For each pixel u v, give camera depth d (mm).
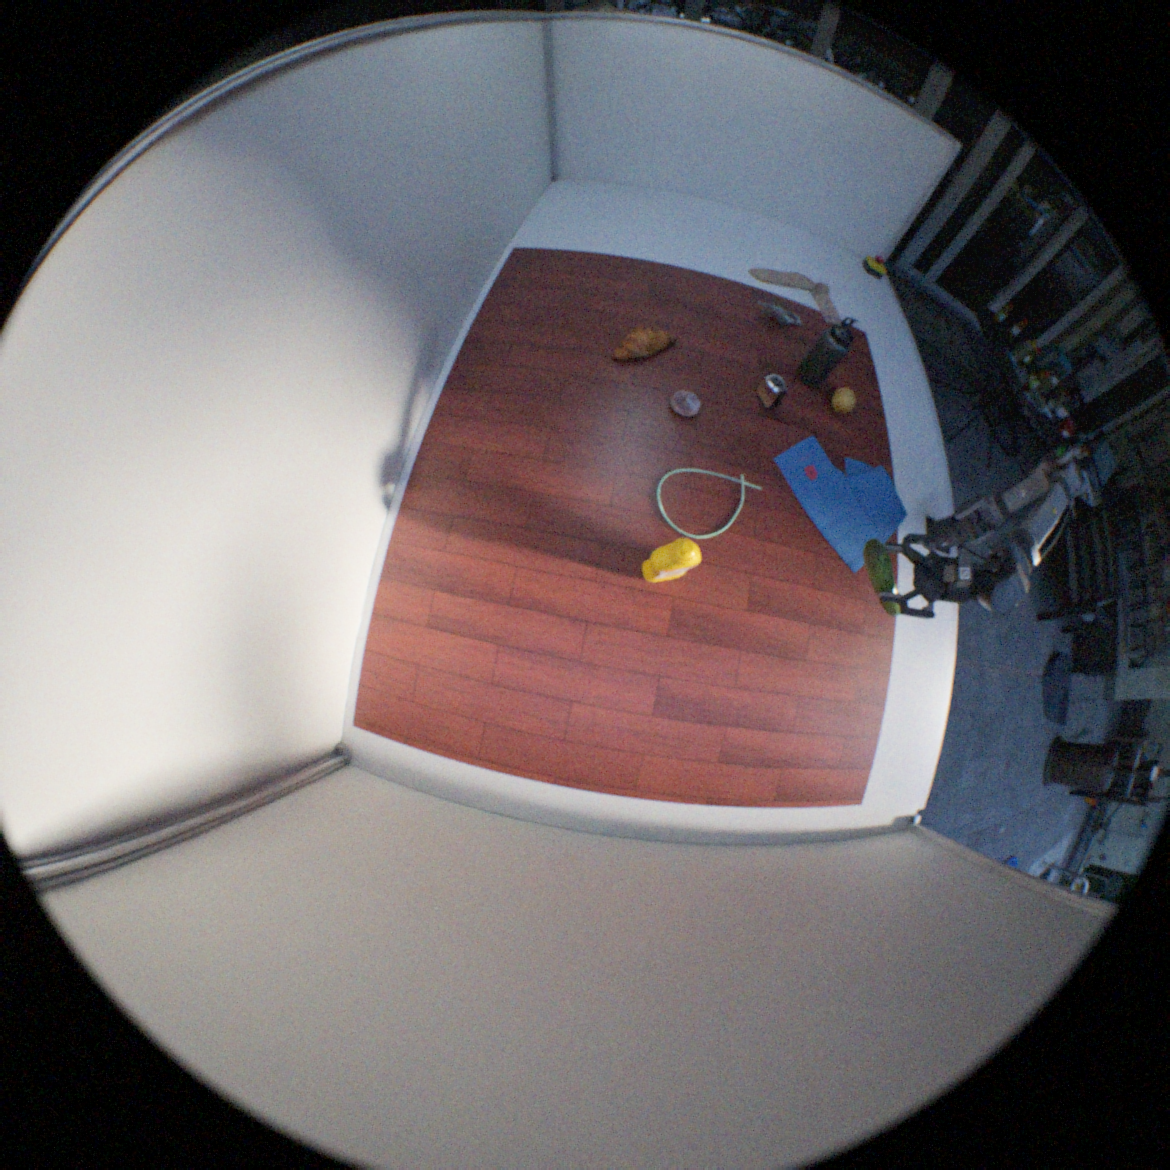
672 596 639
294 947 161
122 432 140
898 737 591
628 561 649
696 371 713
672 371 712
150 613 207
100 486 129
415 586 642
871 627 628
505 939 279
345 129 171
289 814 361
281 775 419
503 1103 72
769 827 570
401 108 211
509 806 583
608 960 267
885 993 136
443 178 412
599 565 648
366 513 594
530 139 592
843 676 614
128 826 128
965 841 1165
